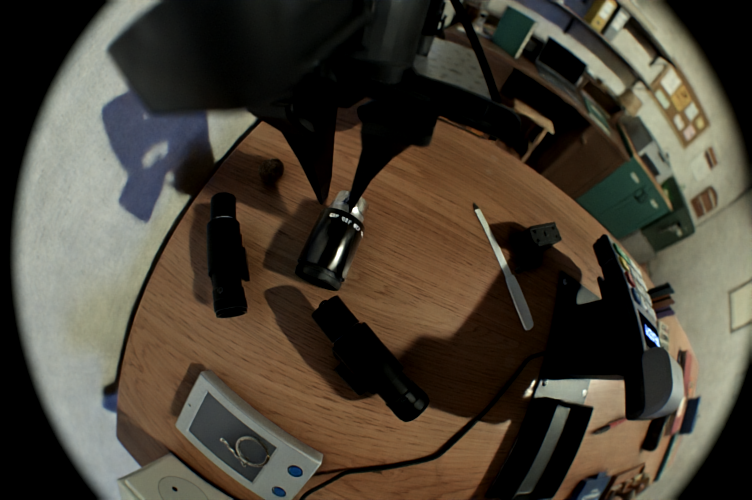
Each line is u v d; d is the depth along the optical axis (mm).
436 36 966
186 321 160
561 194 288
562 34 791
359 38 60
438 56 425
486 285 218
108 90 53
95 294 111
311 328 181
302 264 164
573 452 144
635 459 149
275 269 192
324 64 69
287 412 155
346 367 156
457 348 195
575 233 268
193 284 172
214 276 140
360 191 138
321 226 170
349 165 237
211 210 155
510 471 152
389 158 111
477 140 286
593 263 259
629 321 118
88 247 95
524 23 661
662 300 182
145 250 191
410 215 229
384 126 85
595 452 164
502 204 255
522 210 259
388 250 214
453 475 152
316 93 103
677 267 1202
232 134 269
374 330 189
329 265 161
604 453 162
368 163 117
